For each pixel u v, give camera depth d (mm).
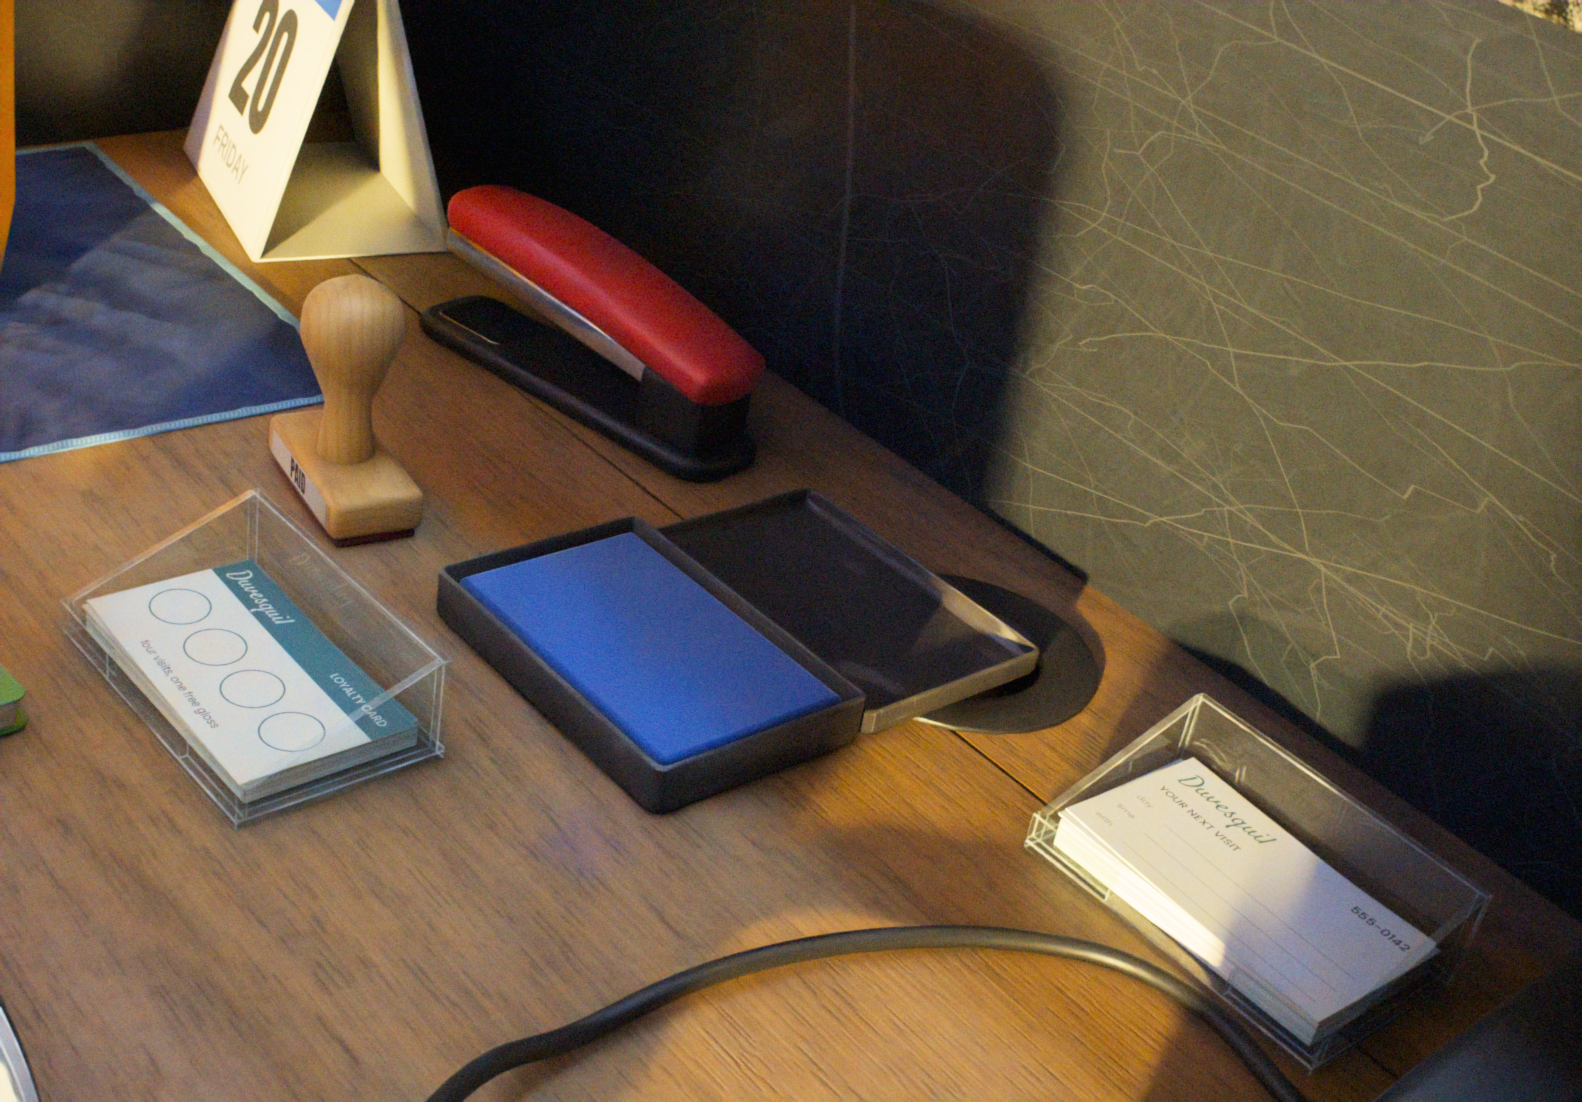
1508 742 542
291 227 809
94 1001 427
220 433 654
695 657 556
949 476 697
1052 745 572
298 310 745
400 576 596
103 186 820
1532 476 518
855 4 680
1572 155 488
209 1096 409
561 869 492
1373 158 535
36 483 609
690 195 776
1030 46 623
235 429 658
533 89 845
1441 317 530
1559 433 509
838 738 549
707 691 543
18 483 608
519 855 494
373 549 607
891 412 713
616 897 486
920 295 688
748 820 520
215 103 842
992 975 482
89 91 858
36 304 714
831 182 711
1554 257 499
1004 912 503
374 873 479
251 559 567
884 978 475
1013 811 541
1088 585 656
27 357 678
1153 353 613
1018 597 639
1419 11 513
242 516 611
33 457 622
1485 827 554
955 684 573
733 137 748
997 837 530
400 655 560
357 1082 420
